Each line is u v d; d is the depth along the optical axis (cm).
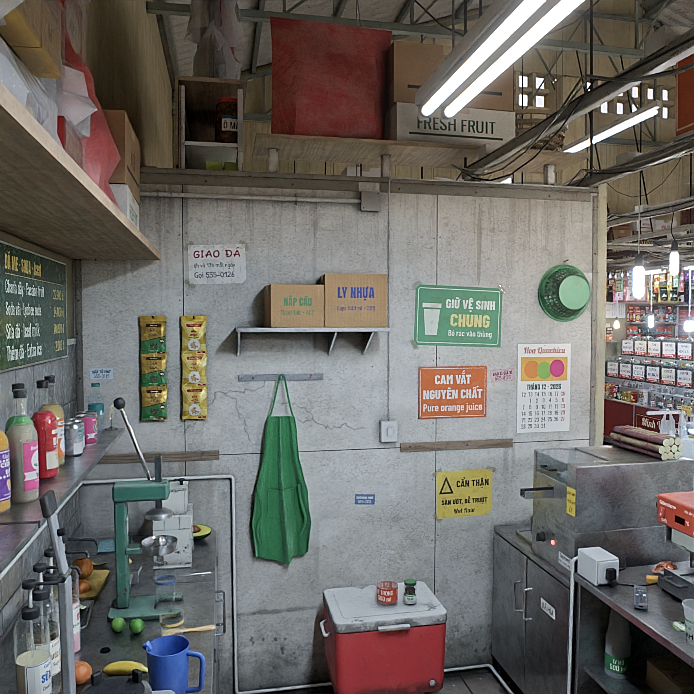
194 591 230.1
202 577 242.9
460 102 178.9
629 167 288.4
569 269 328.3
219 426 296.5
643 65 176.3
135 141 241.4
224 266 293.5
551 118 227.4
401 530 316.3
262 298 297.9
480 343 320.0
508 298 322.3
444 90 170.2
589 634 247.4
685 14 950.1
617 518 254.9
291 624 307.3
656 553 259.3
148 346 285.7
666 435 267.5
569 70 963.9
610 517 254.2
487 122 306.4
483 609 327.0
